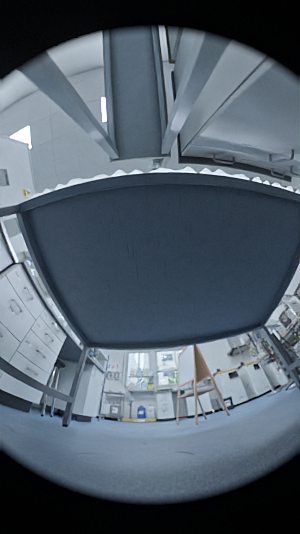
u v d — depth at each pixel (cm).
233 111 15.5
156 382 344.8
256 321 104.6
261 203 52.8
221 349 419.4
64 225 55.9
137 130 45.3
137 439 41.1
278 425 16.3
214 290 79.2
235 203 53.6
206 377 141.1
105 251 63.8
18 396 41.4
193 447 22.9
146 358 431.2
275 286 82.6
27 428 19.1
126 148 49.7
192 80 10.1
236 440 19.2
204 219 57.7
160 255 66.0
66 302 80.6
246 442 15.4
